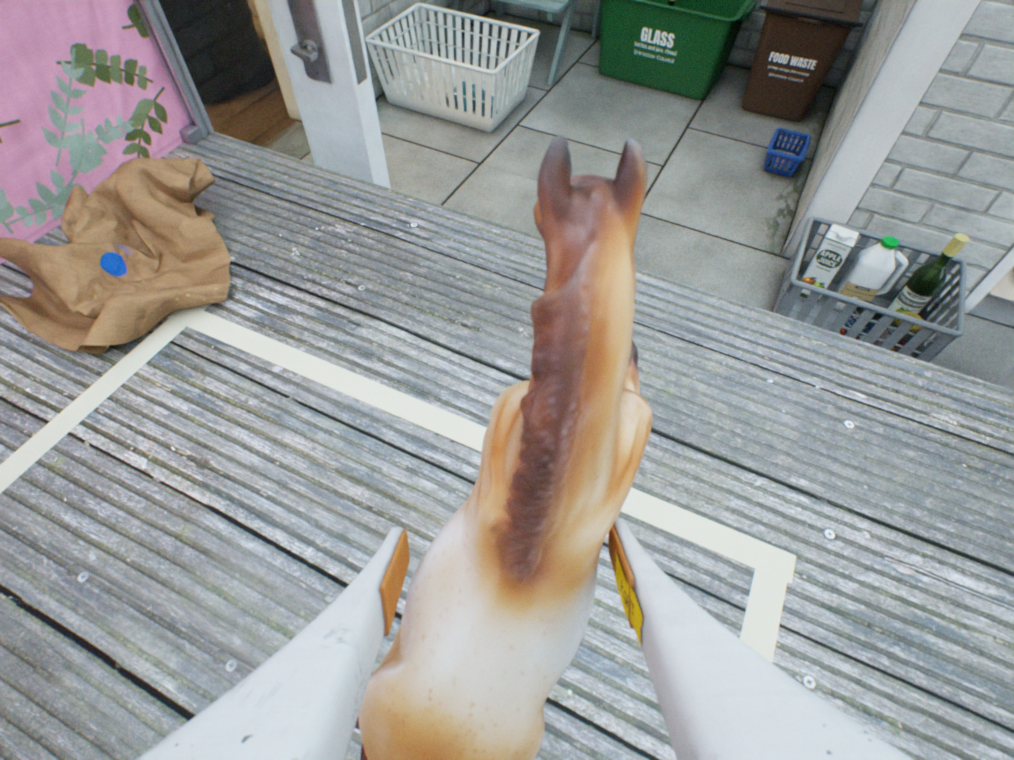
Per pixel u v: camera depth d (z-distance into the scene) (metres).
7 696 0.385
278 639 0.408
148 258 0.623
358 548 0.448
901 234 1.599
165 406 0.527
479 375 0.551
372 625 0.125
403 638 0.151
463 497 0.474
